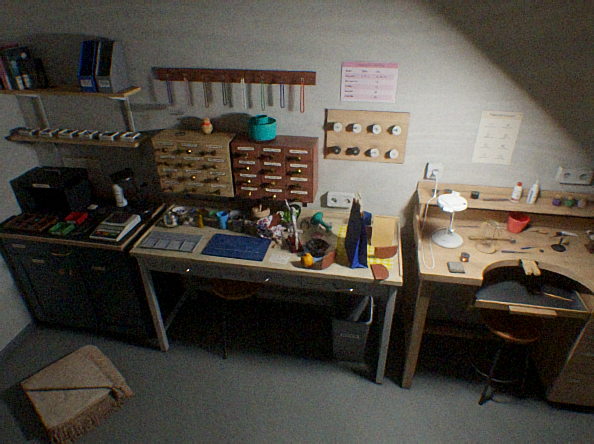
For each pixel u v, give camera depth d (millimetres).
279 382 2527
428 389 2476
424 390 2470
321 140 2384
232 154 2320
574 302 2080
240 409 2366
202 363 2657
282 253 2271
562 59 1949
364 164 2411
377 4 1977
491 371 2280
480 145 2226
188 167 2417
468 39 1981
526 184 2292
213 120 2444
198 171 2418
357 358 2630
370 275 2096
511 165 2254
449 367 2617
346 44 2095
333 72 2178
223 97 2304
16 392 2460
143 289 2631
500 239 2103
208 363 2657
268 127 2238
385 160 2356
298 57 2171
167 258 2263
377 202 2522
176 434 2232
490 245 2206
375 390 2473
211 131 2471
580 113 2054
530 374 2562
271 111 2350
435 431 2239
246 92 2320
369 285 2133
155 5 2168
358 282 2136
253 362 2663
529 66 1991
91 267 2504
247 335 2602
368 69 2133
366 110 2248
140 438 2211
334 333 2541
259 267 2174
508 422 2280
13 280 2713
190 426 2273
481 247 2190
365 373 2583
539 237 2273
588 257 2102
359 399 2420
